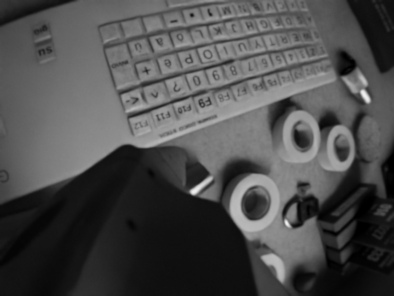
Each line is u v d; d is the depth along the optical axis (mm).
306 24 257
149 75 195
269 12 240
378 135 302
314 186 268
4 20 173
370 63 325
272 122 252
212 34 215
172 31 207
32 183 165
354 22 321
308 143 247
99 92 185
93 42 185
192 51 208
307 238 262
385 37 327
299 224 255
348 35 311
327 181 275
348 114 295
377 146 300
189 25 212
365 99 281
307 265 261
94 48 185
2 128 157
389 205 232
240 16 230
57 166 173
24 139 165
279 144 240
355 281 271
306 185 258
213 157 229
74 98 179
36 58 170
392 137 334
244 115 242
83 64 182
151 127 195
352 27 317
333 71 269
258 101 230
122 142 189
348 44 308
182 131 205
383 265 205
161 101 201
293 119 238
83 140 180
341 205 266
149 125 193
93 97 184
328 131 260
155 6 203
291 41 246
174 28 208
